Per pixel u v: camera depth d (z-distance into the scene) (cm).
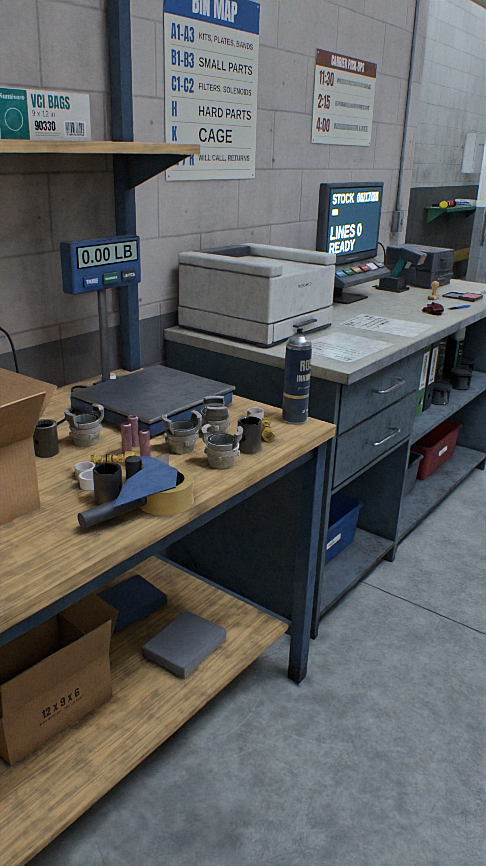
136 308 200.4
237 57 212.2
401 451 245.2
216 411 156.2
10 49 152.0
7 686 137.4
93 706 163.8
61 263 165.3
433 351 265.0
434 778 171.0
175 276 217.9
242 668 180.2
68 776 145.8
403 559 265.8
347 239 257.6
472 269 477.9
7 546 115.0
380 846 153.2
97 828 155.8
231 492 139.3
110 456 145.0
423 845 153.4
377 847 152.9
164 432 162.9
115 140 180.6
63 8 159.7
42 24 156.6
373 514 261.7
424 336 219.7
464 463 326.8
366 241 270.3
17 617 100.6
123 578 215.3
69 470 142.6
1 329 158.0
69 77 166.6
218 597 207.4
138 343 205.1
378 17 272.8
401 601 240.6
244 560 229.7
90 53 169.5
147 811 160.5
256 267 193.9
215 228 227.3
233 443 143.0
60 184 173.5
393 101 301.3
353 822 159.0
